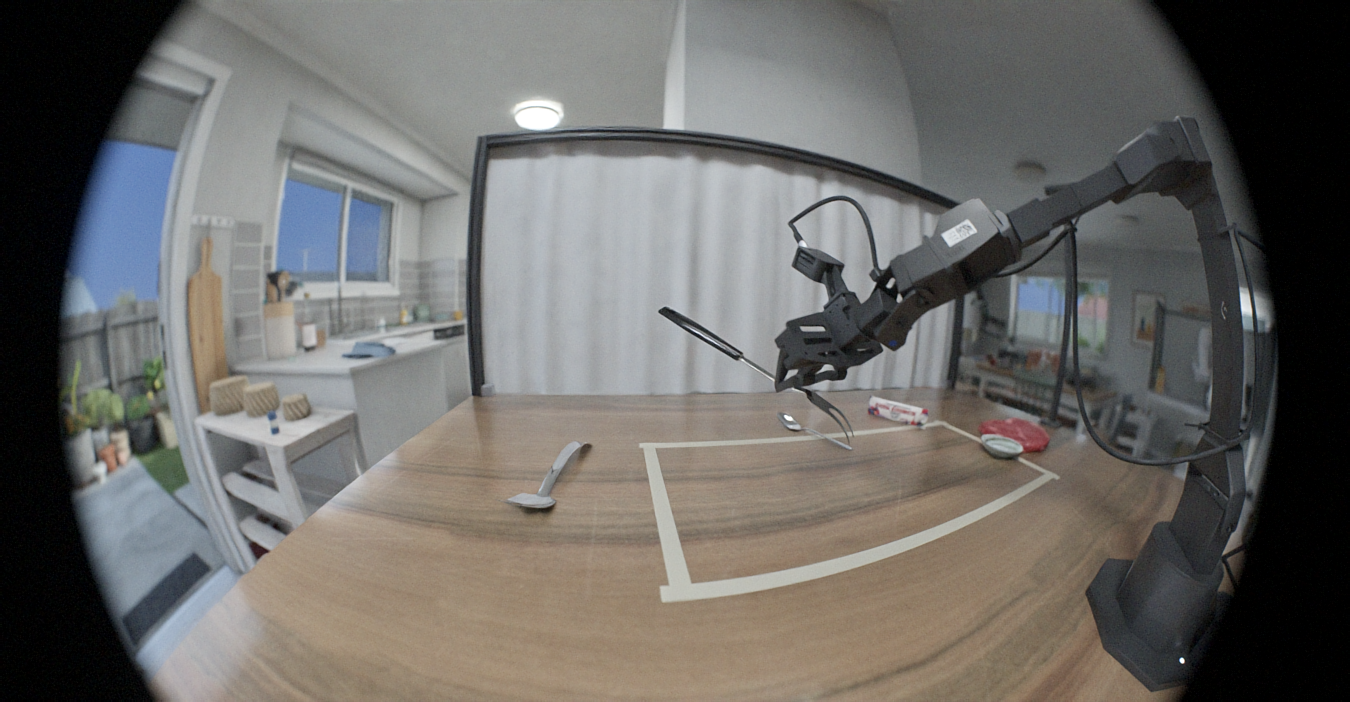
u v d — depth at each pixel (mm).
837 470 470
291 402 598
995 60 693
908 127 861
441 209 2779
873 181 835
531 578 257
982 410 724
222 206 467
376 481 359
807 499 398
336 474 807
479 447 514
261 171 630
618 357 884
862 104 836
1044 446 428
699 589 259
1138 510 147
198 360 455
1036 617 130
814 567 276
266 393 600
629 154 778
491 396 808
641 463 501
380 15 604
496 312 814
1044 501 281
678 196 810
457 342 2754
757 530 342
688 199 805
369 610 168
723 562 293
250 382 694
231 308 635
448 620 189
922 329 977
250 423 517
